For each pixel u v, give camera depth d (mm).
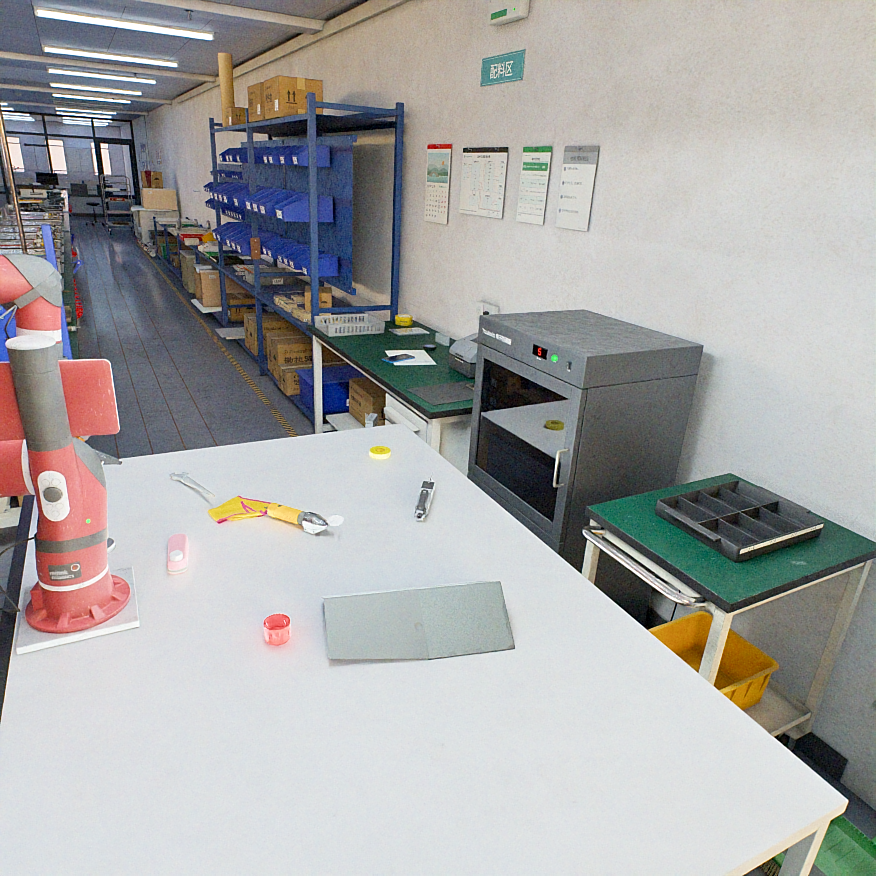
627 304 2497
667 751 1179
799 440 1950
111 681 1266
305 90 4006
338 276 4256
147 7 4369
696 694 1317
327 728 1187
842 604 1821
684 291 2251
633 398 2027
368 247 4656
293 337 5077
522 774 1117
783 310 1940
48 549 1334
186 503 1940
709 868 980
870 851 1759
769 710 1971
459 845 993
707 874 971
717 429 2207
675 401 2127
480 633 1417
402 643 1374
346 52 4538
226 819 1012
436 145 3565
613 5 2361
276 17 4596
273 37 5477
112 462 1830
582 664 1381
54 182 16853
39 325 1423
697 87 2098
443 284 3756
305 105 4036
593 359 1887
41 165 22007
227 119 5454
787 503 1848
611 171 2478
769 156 1914
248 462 2230
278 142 5041
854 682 1900
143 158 17135
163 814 1014
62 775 1068
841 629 1834
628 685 1330
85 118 18104
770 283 1965
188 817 1012
